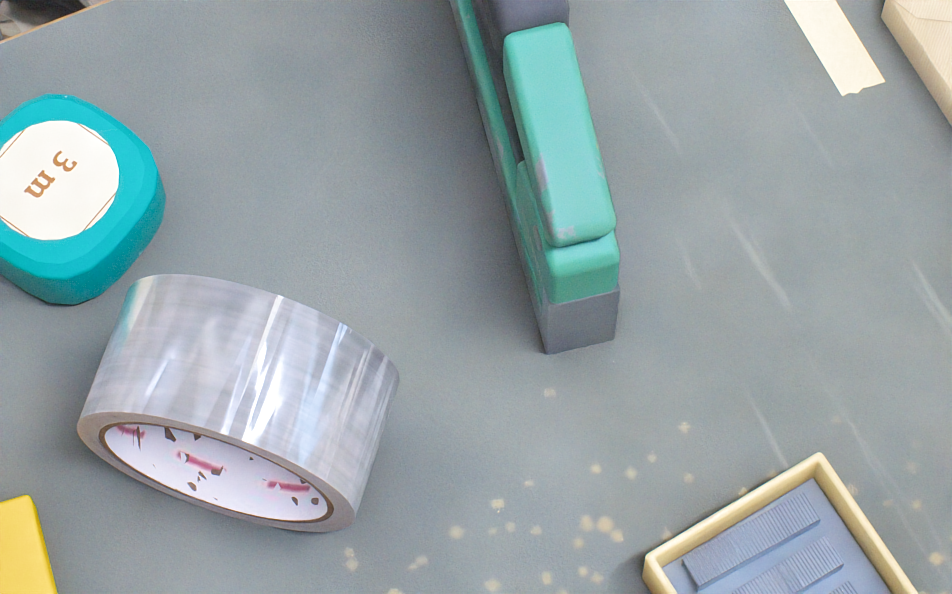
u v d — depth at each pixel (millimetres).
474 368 931
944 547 899
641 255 949
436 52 986
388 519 907
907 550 899
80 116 940
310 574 899
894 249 948
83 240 919
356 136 972
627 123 972
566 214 847
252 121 975
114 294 946
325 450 833
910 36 968
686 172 963
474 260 949
